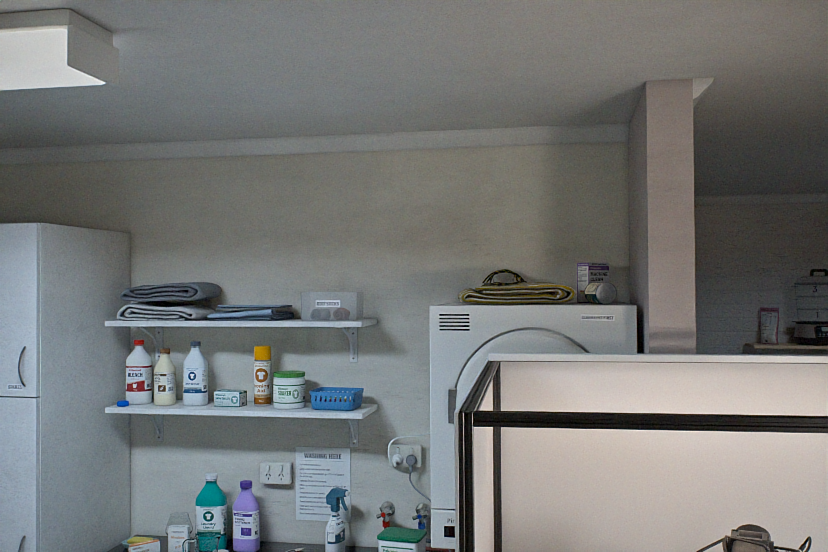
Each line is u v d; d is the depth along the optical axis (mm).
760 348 4795
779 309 5005
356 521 2952
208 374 3065
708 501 1998
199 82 2170
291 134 2920
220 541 2895
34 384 2563
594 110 2549
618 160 2806
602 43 1842
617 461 2031
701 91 2156
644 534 2019
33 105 2431
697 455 2004
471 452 1107
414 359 2924
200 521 2895
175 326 2846
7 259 2587
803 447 1969
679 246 2160
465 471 1112
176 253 3096
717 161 3626
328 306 2783
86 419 2827
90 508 2845
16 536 2566
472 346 2384
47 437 2612
